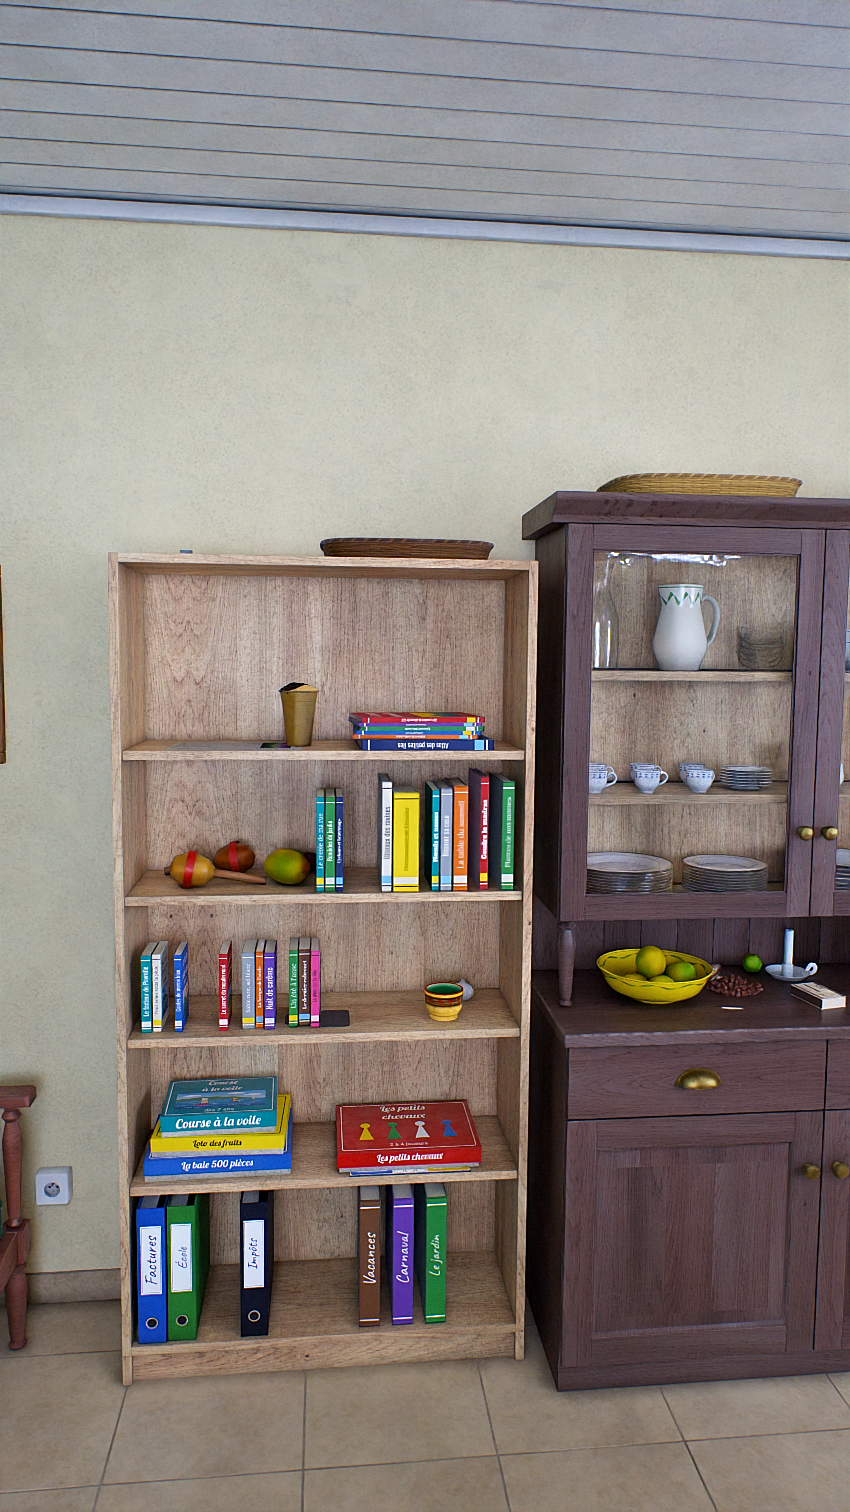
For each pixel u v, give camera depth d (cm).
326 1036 228.0
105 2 163.9
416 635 251.1
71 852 248.8
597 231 246.1
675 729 258.5
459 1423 218.6
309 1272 256.9
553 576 232.2
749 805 262.4
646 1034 217.1
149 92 189.9
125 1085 222.9
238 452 244.6
